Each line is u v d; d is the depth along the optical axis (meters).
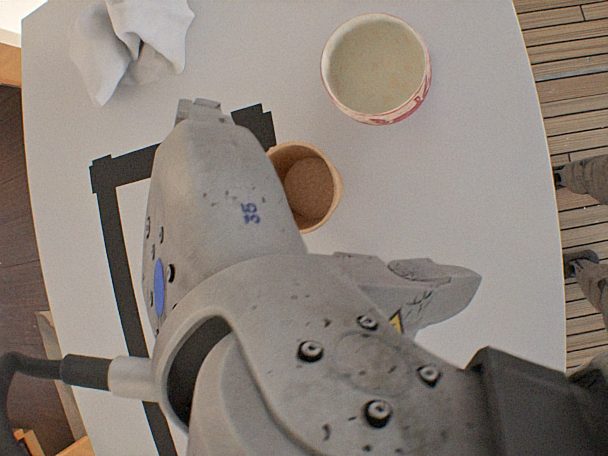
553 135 0.951
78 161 0.467
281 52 0.370
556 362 0.316
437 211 0.340
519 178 0.315
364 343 0.070
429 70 0.278
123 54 0.391
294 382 0.062
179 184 0.115
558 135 0.946
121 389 0.090
